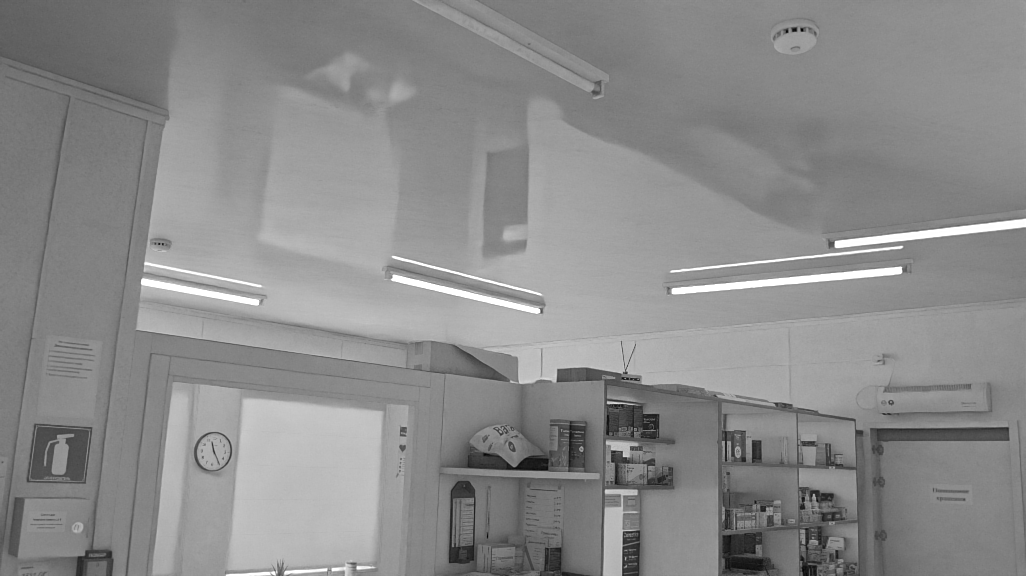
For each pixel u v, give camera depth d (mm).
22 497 2026
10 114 2134
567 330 6216
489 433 3094
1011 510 4430
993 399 4538
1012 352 4513
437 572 3010
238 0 1822
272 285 4975
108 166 2311
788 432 4350
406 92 2265
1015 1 1687
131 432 2276
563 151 2653
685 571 3723
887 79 2065
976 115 2243
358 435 6883
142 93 2323
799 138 2465
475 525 3172
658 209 3211
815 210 3139
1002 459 4507
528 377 6944
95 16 1903
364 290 5015
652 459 3863
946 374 4732
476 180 2962
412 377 3031
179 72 2185
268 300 5477
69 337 2184
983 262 3788
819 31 1855
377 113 2412
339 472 6703
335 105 2366
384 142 2635
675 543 3783
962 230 3130
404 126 2501
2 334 2065
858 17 1788
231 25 1932
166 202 3364
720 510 3679
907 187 2840
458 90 2241
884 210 3101
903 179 2765
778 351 5473
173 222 3662
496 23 1845
